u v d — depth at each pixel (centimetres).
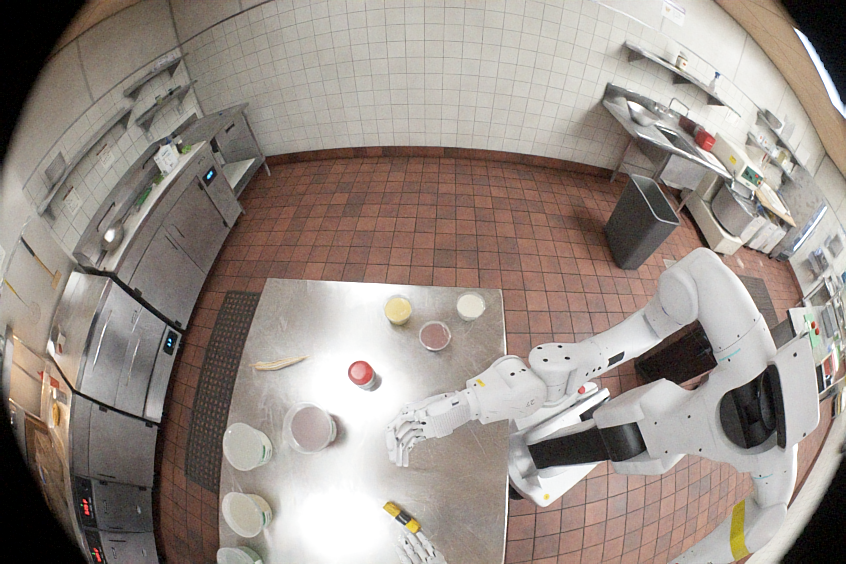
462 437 58.4
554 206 232.8
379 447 56.8
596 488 112.3
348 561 39.7
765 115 106.7
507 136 242.2
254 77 179.4
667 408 37.2
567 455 71.0
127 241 91.9
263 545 38.3
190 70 149.3
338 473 52.6
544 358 43.0
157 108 118.0
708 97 140.2
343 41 164.5
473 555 41.7
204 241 167.3
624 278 191.4
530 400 39.4
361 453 55.7
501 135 242.0
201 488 100.7
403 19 150.9
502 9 138.0
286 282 80.8
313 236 210.2
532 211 227.7
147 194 112.9
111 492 40.6
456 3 137.6
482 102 214.3
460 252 201.8
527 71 182.8
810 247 140.9
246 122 200.2
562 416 92.8
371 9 141.6
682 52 108.3
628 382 146.8
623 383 146.8
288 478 50.4
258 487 47.7
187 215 144.9
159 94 126.7
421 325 74.0
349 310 76.1
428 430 40.6
